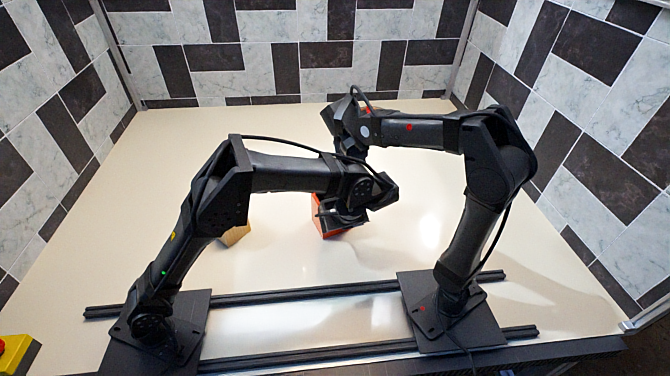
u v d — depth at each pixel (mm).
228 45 1248
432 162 1136
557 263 825
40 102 854
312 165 531
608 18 723
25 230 784
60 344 658
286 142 533
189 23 1181
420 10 1237
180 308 693
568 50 833
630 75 683
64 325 688
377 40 1297
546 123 921
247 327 690
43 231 838
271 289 758
